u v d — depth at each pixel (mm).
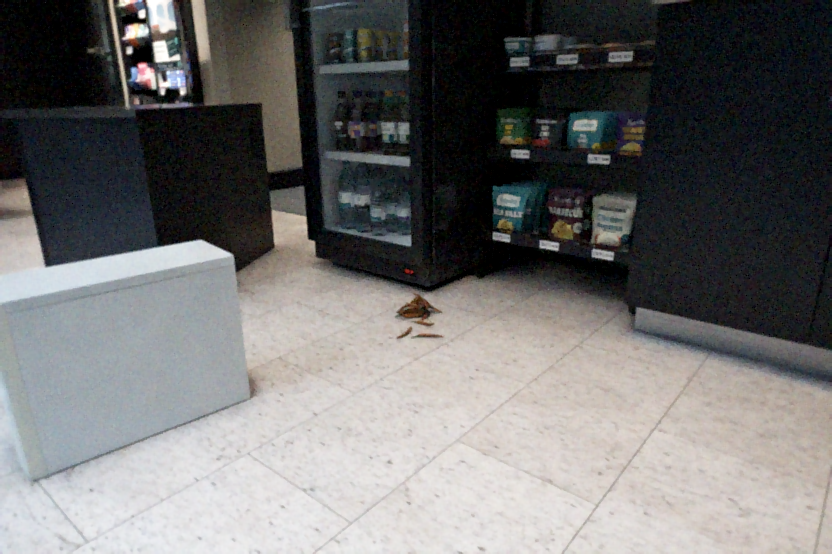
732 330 1509
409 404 1301
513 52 1874
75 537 921
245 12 3769
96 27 4378
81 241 1795
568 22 2097
